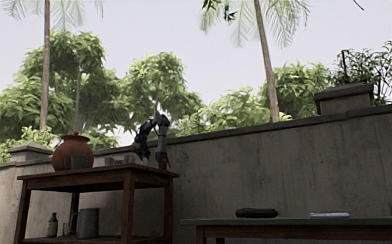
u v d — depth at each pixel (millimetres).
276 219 1356
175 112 23419
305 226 1319
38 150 3358
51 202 2880
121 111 21583
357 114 1816
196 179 2225
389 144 1714
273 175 1972
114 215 2493
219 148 2203
